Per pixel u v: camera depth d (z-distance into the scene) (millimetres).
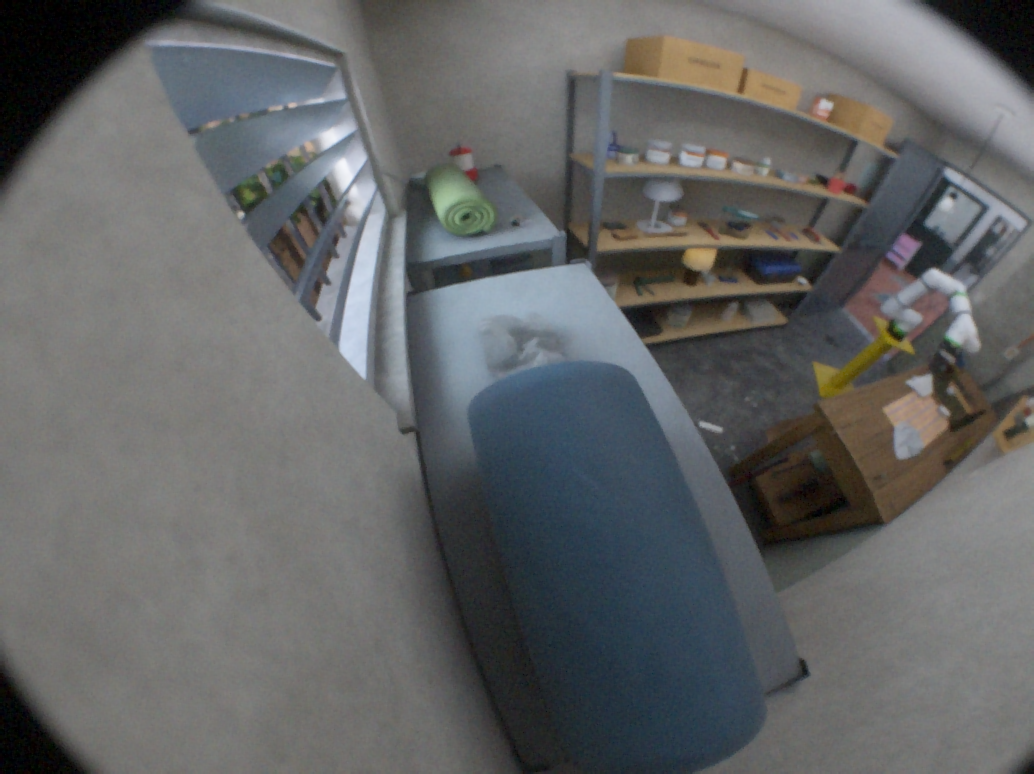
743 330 2456
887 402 1077
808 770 124
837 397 1085
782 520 1499
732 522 411
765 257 1876
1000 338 1134
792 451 1923
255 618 100
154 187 60
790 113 704
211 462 111
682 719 157
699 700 166
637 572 217
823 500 1538
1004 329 1076
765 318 2368
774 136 1057
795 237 1602
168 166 63
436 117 830
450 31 468
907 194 1222
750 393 2146
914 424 1019
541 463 266
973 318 1316
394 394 446
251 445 145
